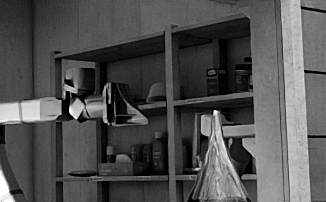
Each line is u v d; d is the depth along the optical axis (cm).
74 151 438.5
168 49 336.7
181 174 330.2
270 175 145.5
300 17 146.3
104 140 415.0
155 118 389.1
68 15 452.4
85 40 438.1
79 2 445.0
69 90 195.3
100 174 378.8
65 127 446.7
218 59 352.7
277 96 145.6
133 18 407.6
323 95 154.5
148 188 389.4
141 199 392.8
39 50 472.8
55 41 460.5
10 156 460.0
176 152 330.0
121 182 405.6
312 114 151.5
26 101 202.8
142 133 395.8
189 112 369.3
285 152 143.3
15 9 474.2
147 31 398.4
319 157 151.5
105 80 420.2
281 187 143.4
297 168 141.0
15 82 468.1
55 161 394.8
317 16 156.5
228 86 353.3
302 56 145.3
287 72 144.2
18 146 464.1
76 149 437.3
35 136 469.5
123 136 407.0
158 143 375.0
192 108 347.0
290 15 144.7
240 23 317.1
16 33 472.6
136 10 406.2
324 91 154.9
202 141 223.7
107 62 419.1
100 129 414.5
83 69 194.1
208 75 341.6
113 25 419.9
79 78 193.9
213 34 341.0
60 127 399.0
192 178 319.6
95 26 432.0
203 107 348.5
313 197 148.6
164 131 383.5
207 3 367.2
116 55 395.3
